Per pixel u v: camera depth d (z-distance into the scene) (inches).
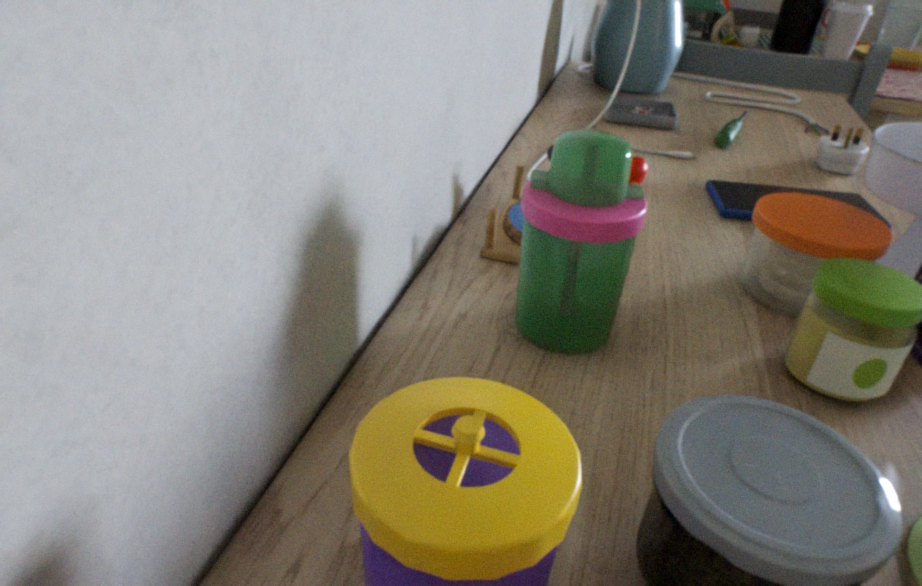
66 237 6.62
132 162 7.31
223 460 10.62
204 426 9.87
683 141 30.63
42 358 6.64
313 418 13.97
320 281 12.90
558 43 38.69
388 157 15.15
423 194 18.44
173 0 7.40
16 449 6.55
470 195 24.22
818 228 17.20
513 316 17.25
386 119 14.54
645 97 36.96
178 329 8.76
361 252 14.73
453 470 7.60
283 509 11.57
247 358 10.72
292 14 9.89
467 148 22.31
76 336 7.02
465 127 21.46
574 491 7.54
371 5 12.55
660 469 9.25
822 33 105.02
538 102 35.75
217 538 10.94
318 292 12.92
